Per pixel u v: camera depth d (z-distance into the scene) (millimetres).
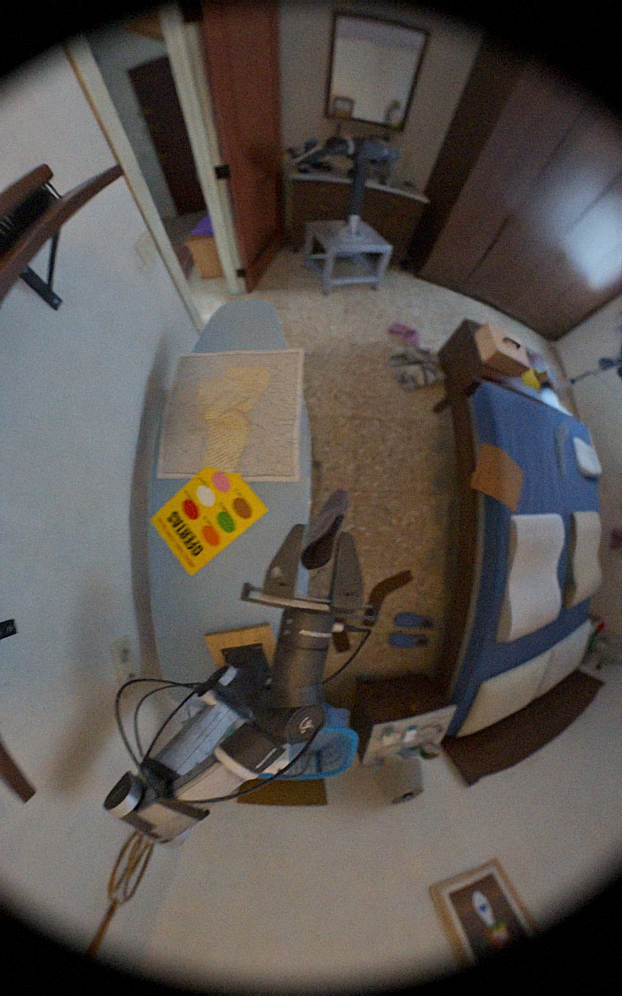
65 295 210
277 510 528
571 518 870
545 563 832
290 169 751
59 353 251
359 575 284
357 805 493
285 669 232
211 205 702
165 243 412
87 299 266
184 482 533
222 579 516
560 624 820
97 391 380
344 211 1039
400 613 1340
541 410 922
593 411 1173
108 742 258
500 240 736
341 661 1332
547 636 818
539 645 815
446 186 577
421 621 1336
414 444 1434
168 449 538
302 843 298
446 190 605
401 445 1434
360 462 1425
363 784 631
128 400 497
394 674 1318
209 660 500
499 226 623
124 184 159
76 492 352
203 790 128
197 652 502
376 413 1449
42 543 261
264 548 522
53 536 289
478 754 559
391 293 1538
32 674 166
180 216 1703
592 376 1067
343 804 513
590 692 433
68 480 330
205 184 544
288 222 1464
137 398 534
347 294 1530
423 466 1424
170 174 979
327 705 869
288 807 513
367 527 1397
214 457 531
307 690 219
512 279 1048
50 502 285
